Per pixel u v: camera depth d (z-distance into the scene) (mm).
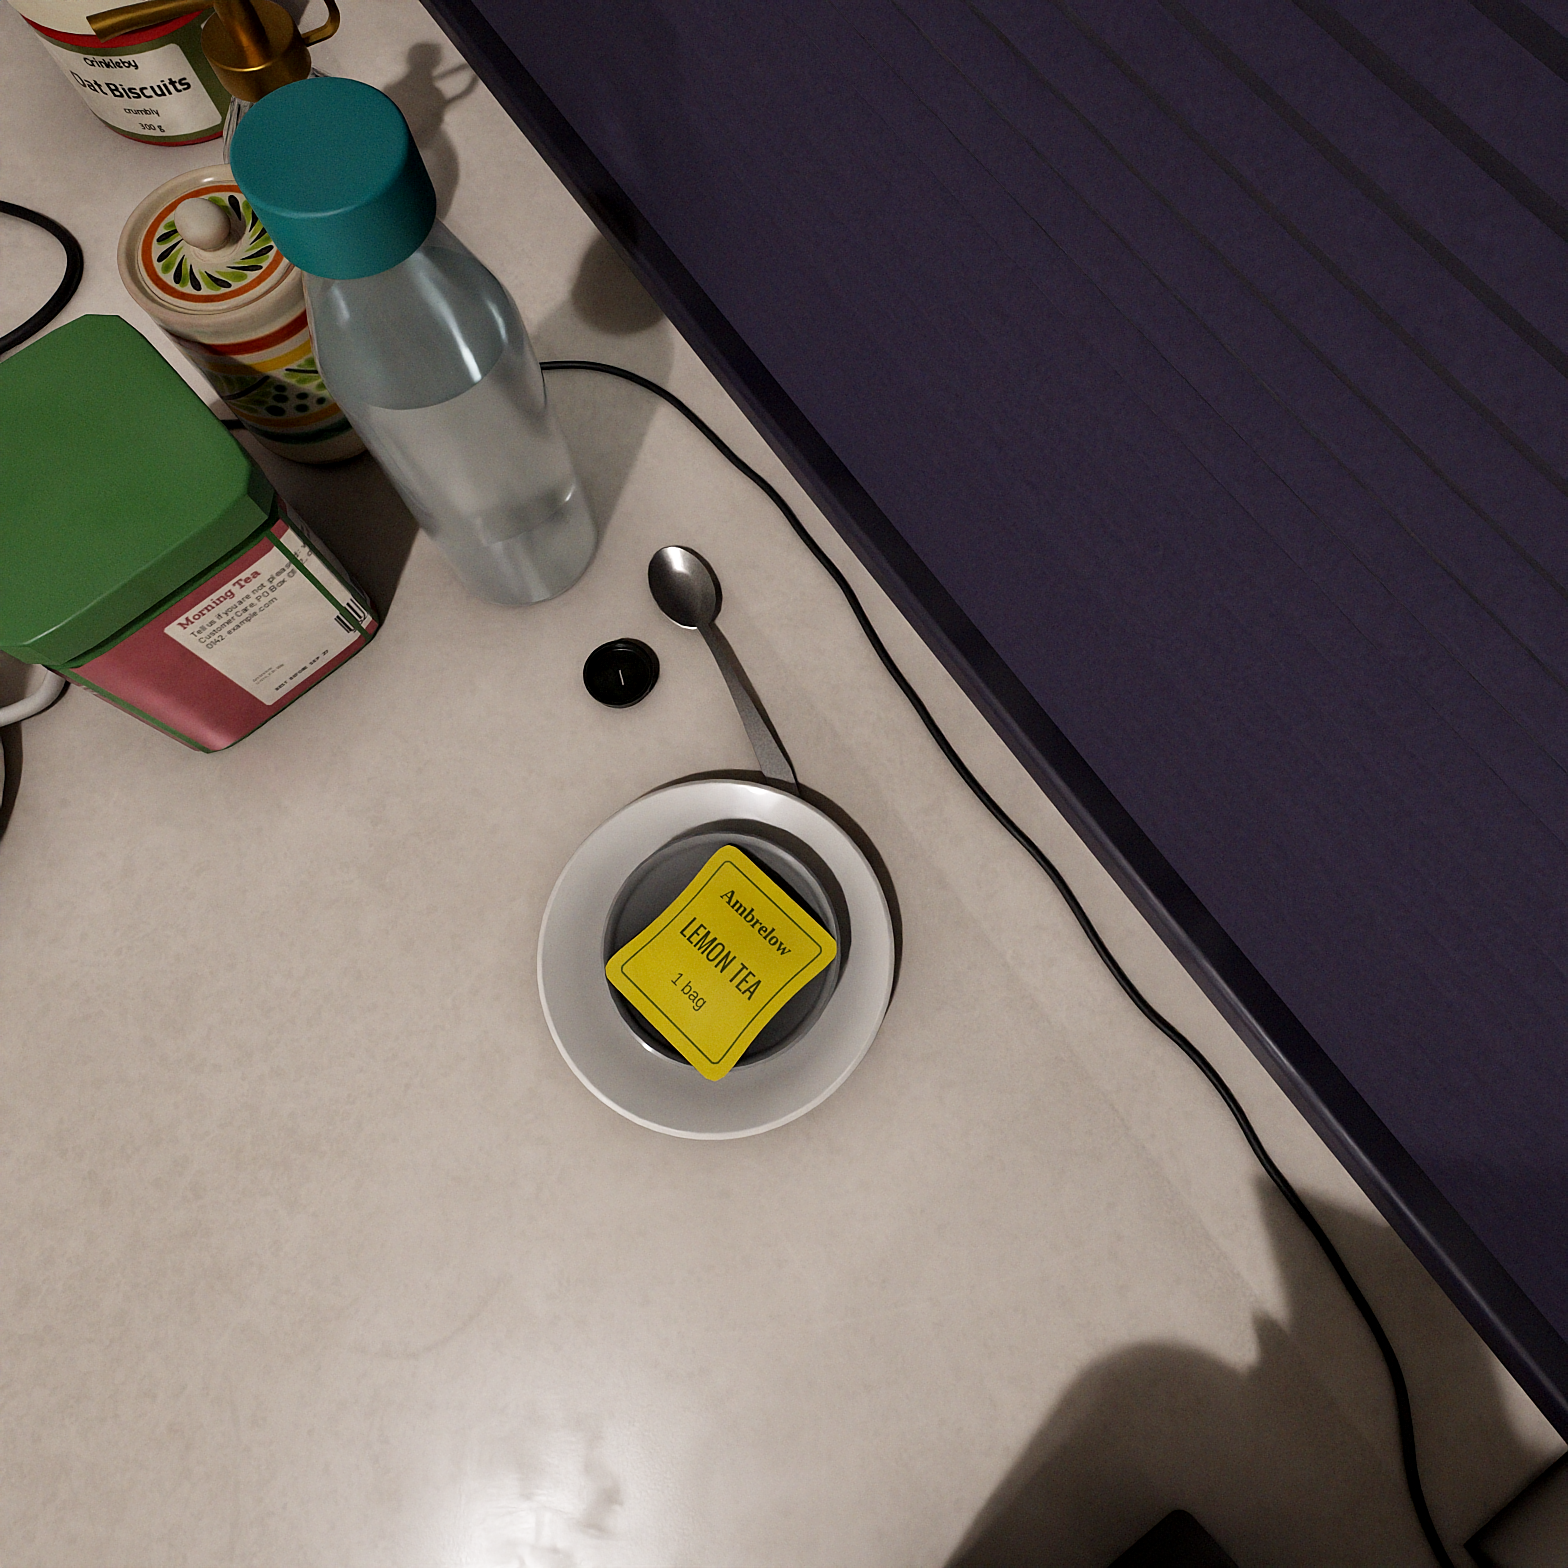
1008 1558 359
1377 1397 371
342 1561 361
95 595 341
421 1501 366
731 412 495
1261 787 289
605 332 509
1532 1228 296
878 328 307
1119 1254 385
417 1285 386
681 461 487
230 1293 386
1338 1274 383
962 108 223
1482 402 156
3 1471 371
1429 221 149
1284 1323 378
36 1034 414
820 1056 395
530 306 514
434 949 422
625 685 452
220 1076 409
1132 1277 383
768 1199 392
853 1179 394
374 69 560
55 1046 413
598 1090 387
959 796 438
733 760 443
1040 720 380
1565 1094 239
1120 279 210
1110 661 318
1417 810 221
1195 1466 365
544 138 465
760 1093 392
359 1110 404
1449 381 163
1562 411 151
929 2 213
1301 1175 393
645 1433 371
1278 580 220
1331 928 295
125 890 431
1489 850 214
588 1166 397
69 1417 375
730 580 469
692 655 458
